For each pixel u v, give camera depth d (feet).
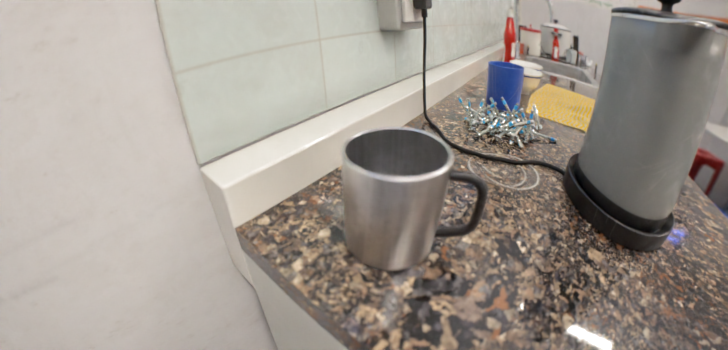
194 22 0.773
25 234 0.617
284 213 0.908
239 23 0.865
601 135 0.448
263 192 0.908
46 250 0.673
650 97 0.218
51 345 0.711
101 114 0.704
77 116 0.660
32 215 0.626
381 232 0.561
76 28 0.584
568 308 0.320
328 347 0.638
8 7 0.428
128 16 0.664
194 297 1.111
